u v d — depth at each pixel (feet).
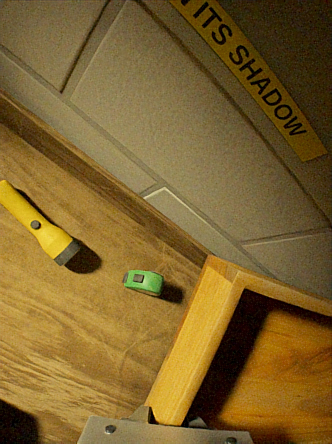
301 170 0.973
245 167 1.123
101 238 1.673
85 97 1.120
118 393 1.521
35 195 1.476
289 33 0.614
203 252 1.851
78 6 0.774
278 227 1.390
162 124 1.095
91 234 1.637
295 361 0.808
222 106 0.920
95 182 1.588
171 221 1.720
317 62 0.645
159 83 0.934
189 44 0.739
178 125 1.068
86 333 1.491
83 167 1.494
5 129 1.435
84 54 0.936
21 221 1.330
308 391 0.849
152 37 0.796
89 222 1.645
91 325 1.519
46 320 1.375
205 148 1.118
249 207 1.341
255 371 0.767
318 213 1.183
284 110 0.794
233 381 0.750
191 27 0.695
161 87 0.946
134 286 1.599
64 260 1.371
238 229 1.553
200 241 1.865
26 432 1.170
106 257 1.667
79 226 1.601
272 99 0.780
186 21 0.685
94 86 1.051
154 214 1.651
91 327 1.517
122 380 1.556
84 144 1.413
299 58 0.656
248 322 0.735
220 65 0.760
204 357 0.552
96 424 0.485
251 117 0.870
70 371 1.387
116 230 1.749
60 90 1.131
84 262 1.574
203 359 0.552
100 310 1.572
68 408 1.330
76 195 1.629
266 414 0.809
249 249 1.700
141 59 0.877
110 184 1.541
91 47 0.901
